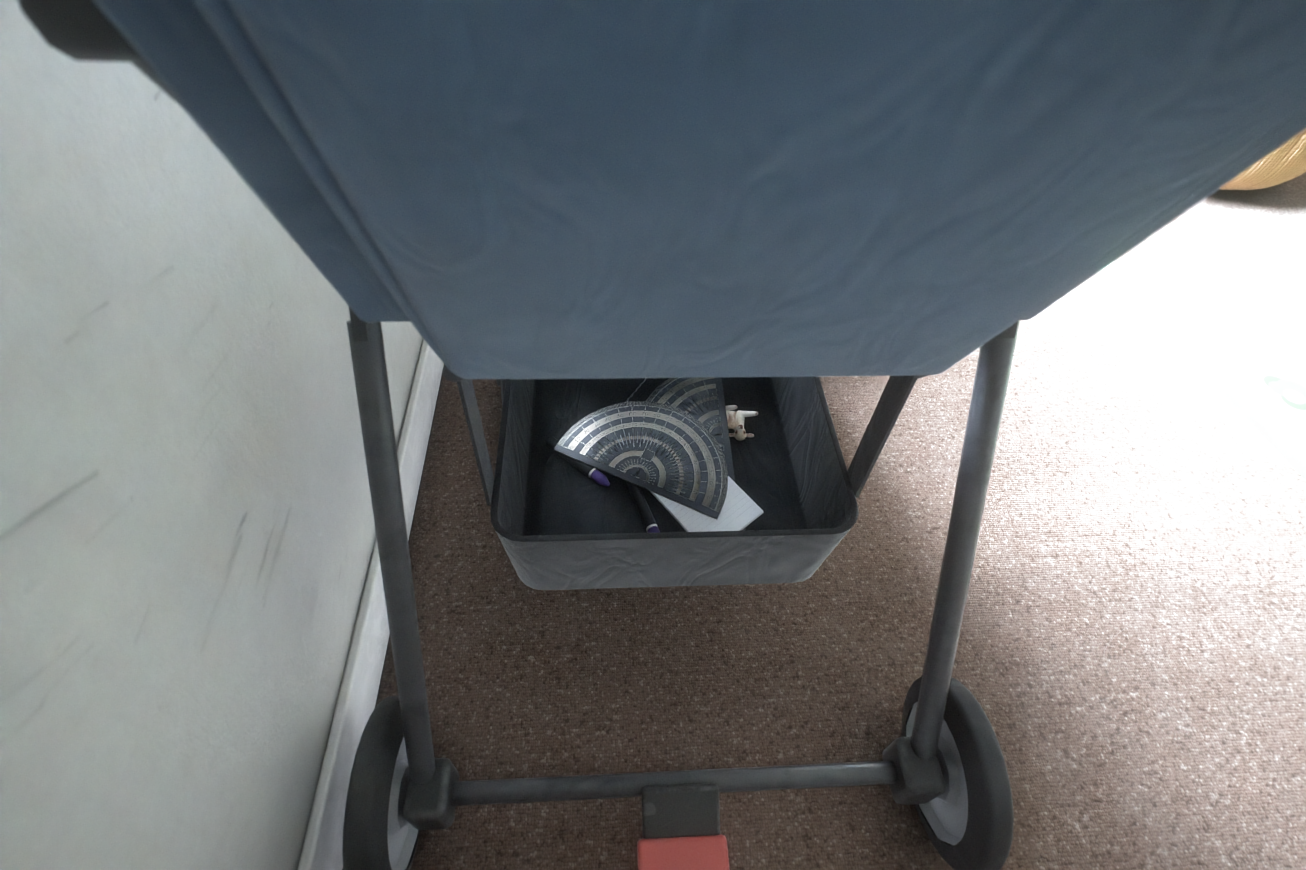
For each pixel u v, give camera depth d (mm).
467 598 823
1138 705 774
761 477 758
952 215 250
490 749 714
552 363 388
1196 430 1057
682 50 175
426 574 841
